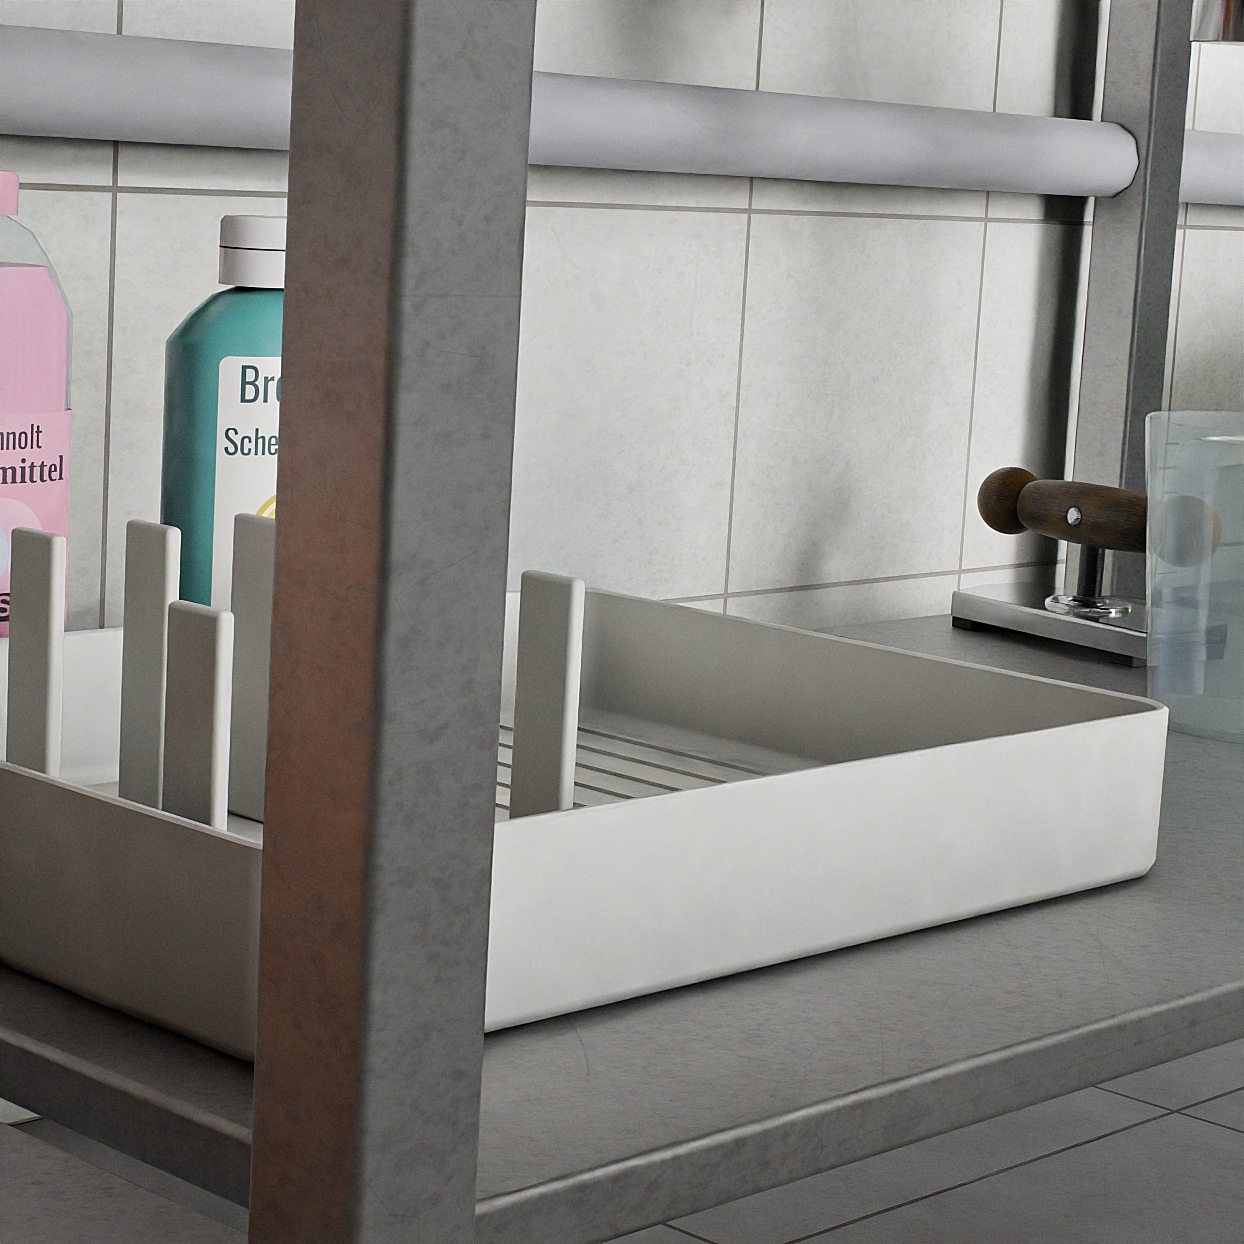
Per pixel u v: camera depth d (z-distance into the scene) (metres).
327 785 0.610
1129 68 1.682
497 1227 0.687
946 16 1.625
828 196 1.577
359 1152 0.613
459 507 0.605
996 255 1.689
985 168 1.587
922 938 0.938
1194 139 1.732
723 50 1.502
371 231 0.588
